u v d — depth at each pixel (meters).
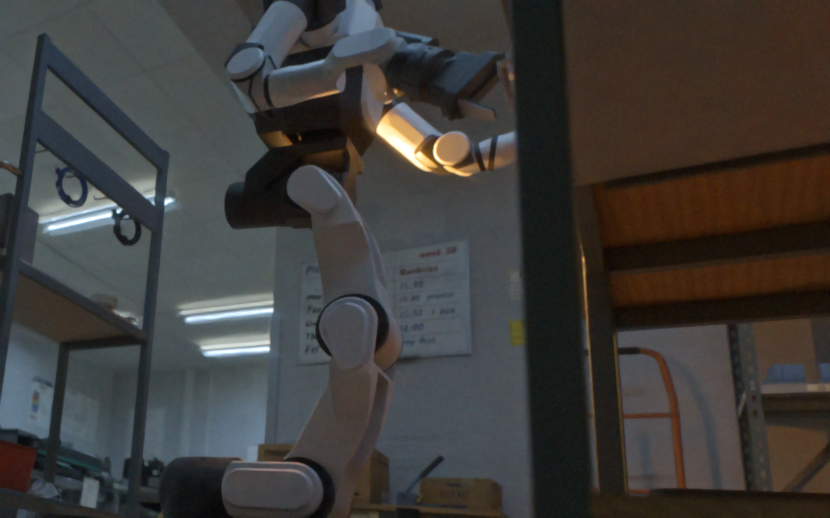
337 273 1.559
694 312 1.671
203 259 6.537
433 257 3.609
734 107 0.903
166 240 6.250
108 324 2.273
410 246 3.688
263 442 9.188
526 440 3.171
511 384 3.263
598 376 1.437
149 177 5.272
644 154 1.014
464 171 1.775
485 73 1.198
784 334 2.759
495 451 3.231
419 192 3.747
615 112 0.938
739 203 1.280
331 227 1.570
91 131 4.794
